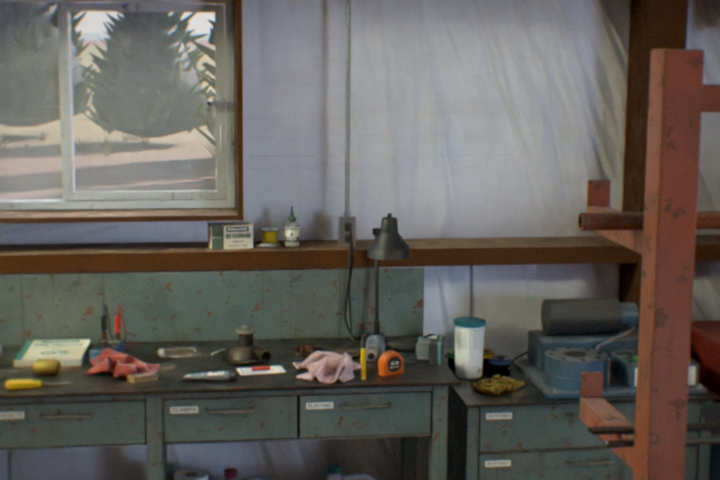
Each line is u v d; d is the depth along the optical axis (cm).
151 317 443.4
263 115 459.1
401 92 463.5
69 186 452.0
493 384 420.0
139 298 441.8
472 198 475.2
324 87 460.3
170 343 443.3
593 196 216.1
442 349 415.5
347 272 450.5
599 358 419.5
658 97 180.3
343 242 456.8
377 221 472.6
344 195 467.9
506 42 466.8
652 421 185.9
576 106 473.3
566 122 474.5
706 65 478.1
